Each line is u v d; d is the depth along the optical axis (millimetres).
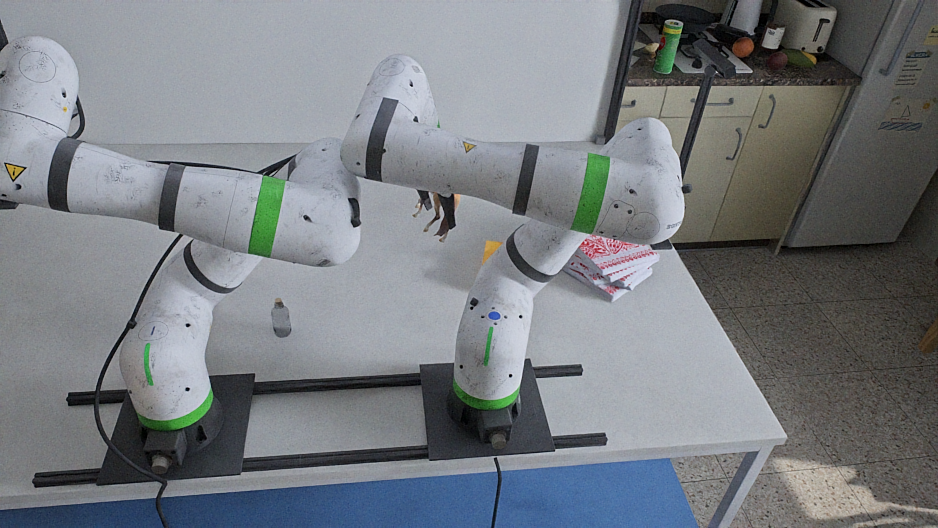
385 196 2060
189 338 1205
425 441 1372
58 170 925
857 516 2157
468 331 1252
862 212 3094
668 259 1905
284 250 1027
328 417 1403
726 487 2209
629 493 1904
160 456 1214
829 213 3066
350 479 1344
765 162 2874
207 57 2060
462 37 2127
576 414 1452
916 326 2898
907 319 2930
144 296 1200
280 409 1411
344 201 1062
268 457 1295
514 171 1025
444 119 2296
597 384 1523
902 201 3090
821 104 2734
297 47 2077
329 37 2071
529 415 1408
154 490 1267
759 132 2772
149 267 1733
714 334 1677
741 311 2899
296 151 2233
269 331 1584
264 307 1646
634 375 1552
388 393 1463
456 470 1373
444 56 2157
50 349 1497
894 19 2509
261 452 1327
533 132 2373
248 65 2092
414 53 2138
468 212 2022
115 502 1781
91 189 943
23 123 919
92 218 1878
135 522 1741
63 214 1883
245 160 2168
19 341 1509
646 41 2800
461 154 1036
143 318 1205
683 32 2825
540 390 1498
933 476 2296
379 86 1092
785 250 3272
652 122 1177
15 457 1282
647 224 1012
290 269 1763
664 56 2506
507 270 1360
